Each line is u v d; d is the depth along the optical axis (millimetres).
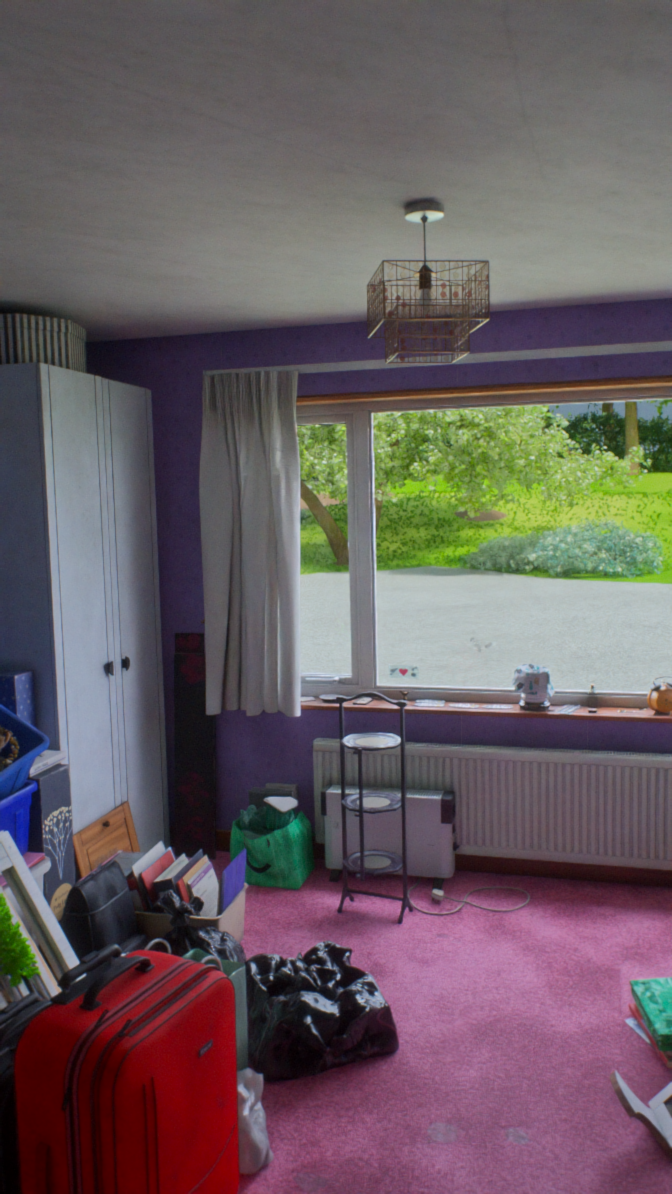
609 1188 2253
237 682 4326
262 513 4142
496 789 4022
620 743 3964
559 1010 3037
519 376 3927
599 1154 2370
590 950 3428
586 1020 2974
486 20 1530
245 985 2687
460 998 3123
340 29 1548
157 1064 1826
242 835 4039
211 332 4257
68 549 3616
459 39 1591
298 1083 2688
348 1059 2761
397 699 4339
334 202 2444
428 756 4090
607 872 4017
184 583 4421
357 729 4265
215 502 4216
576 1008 3045
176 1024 1890
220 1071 2014
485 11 1502
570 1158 2356
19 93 1758
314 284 3363
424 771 4099
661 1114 2448
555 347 3878
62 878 3433
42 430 3455
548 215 2602
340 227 2669
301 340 4158
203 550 4230
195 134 1973
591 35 1588
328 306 3749
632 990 3009
